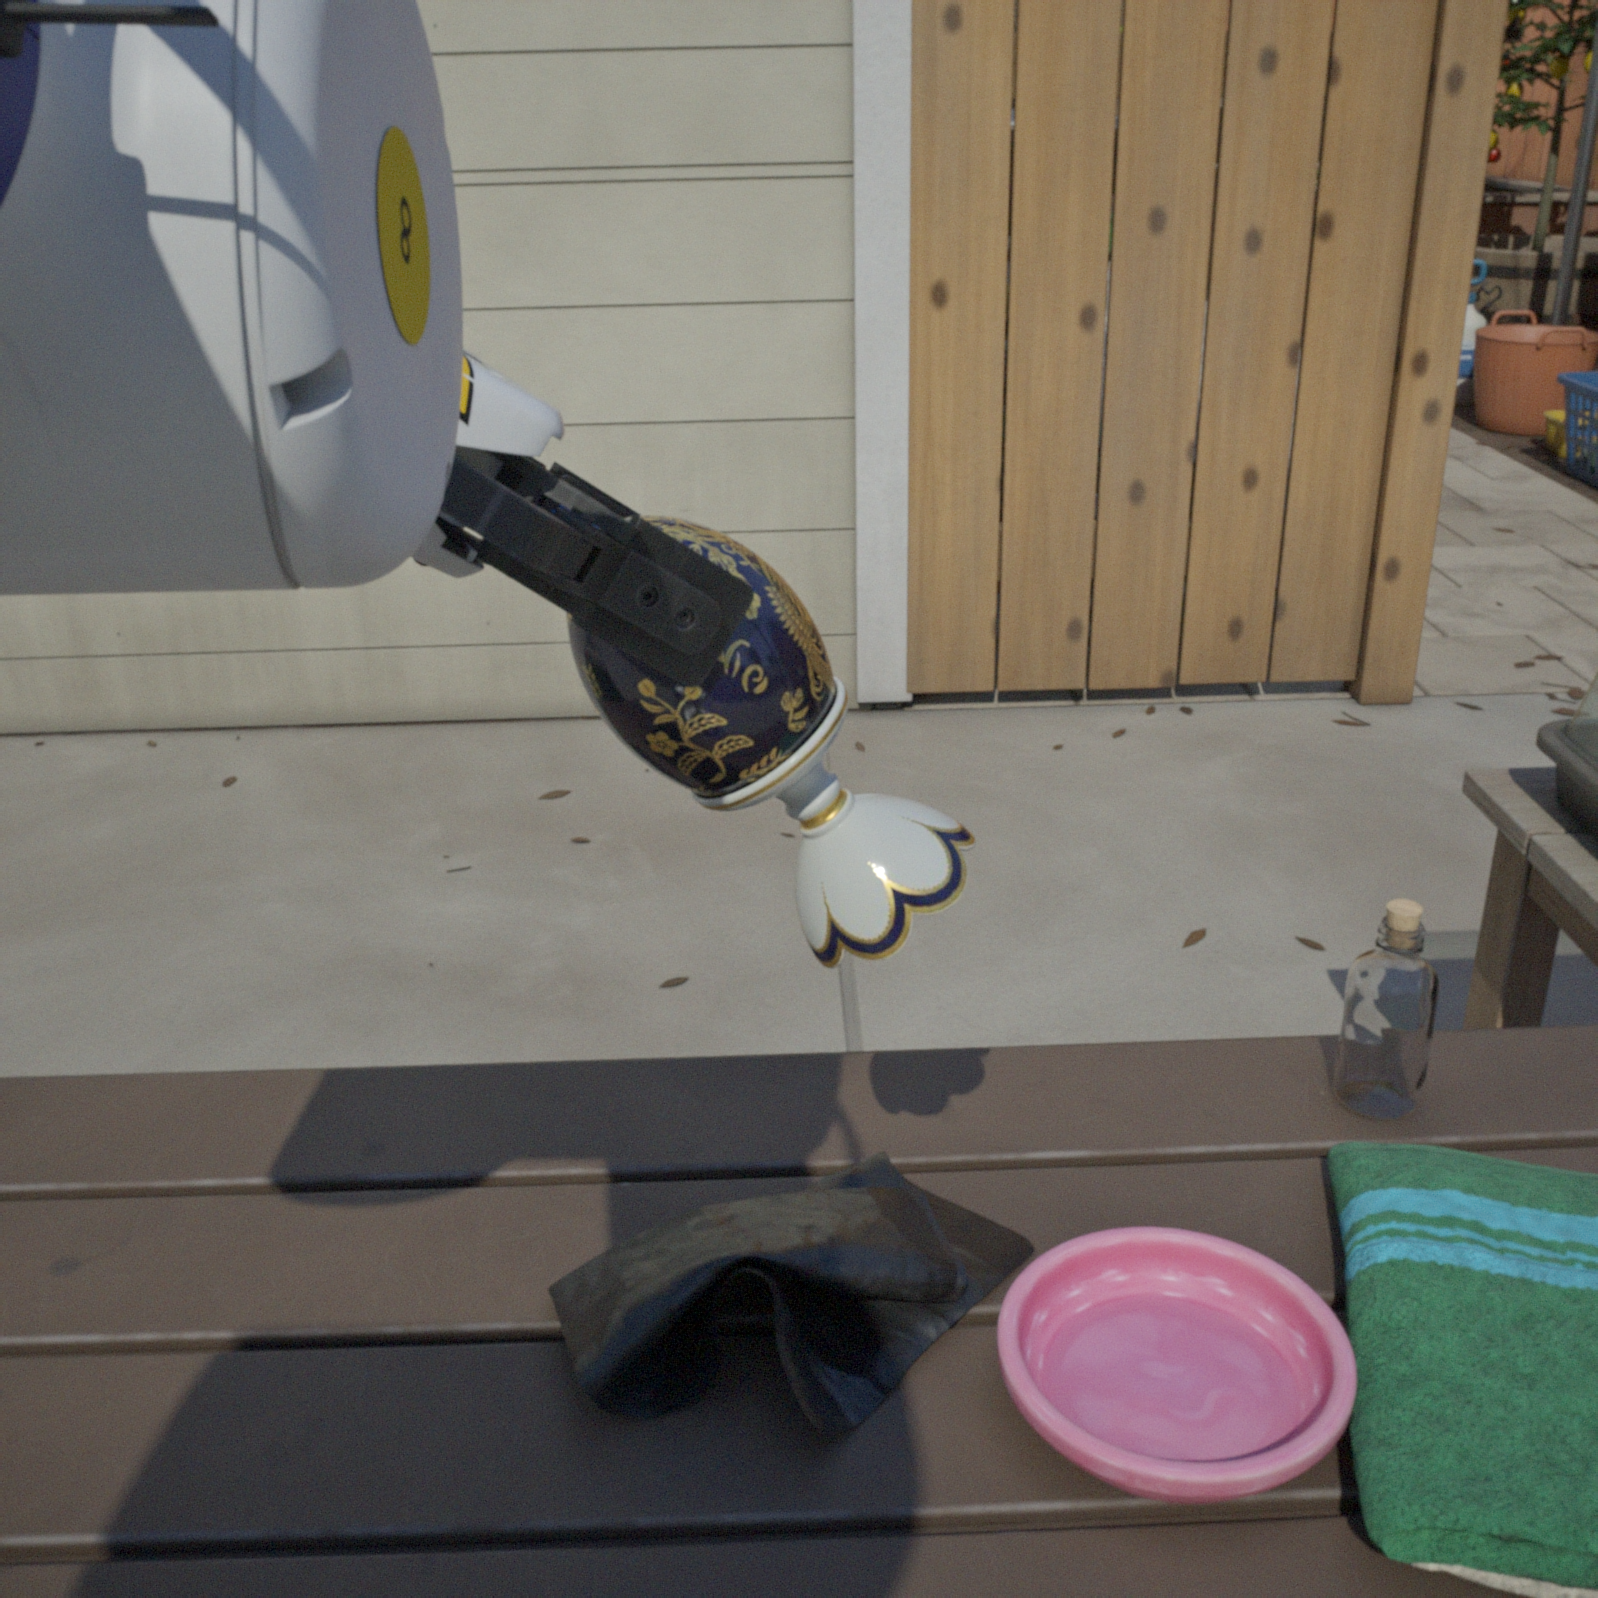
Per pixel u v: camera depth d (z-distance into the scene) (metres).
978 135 2.360
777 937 2.039
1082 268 2.442
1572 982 1.903
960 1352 0.608
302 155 0.189
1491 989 1.369
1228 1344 0.597
